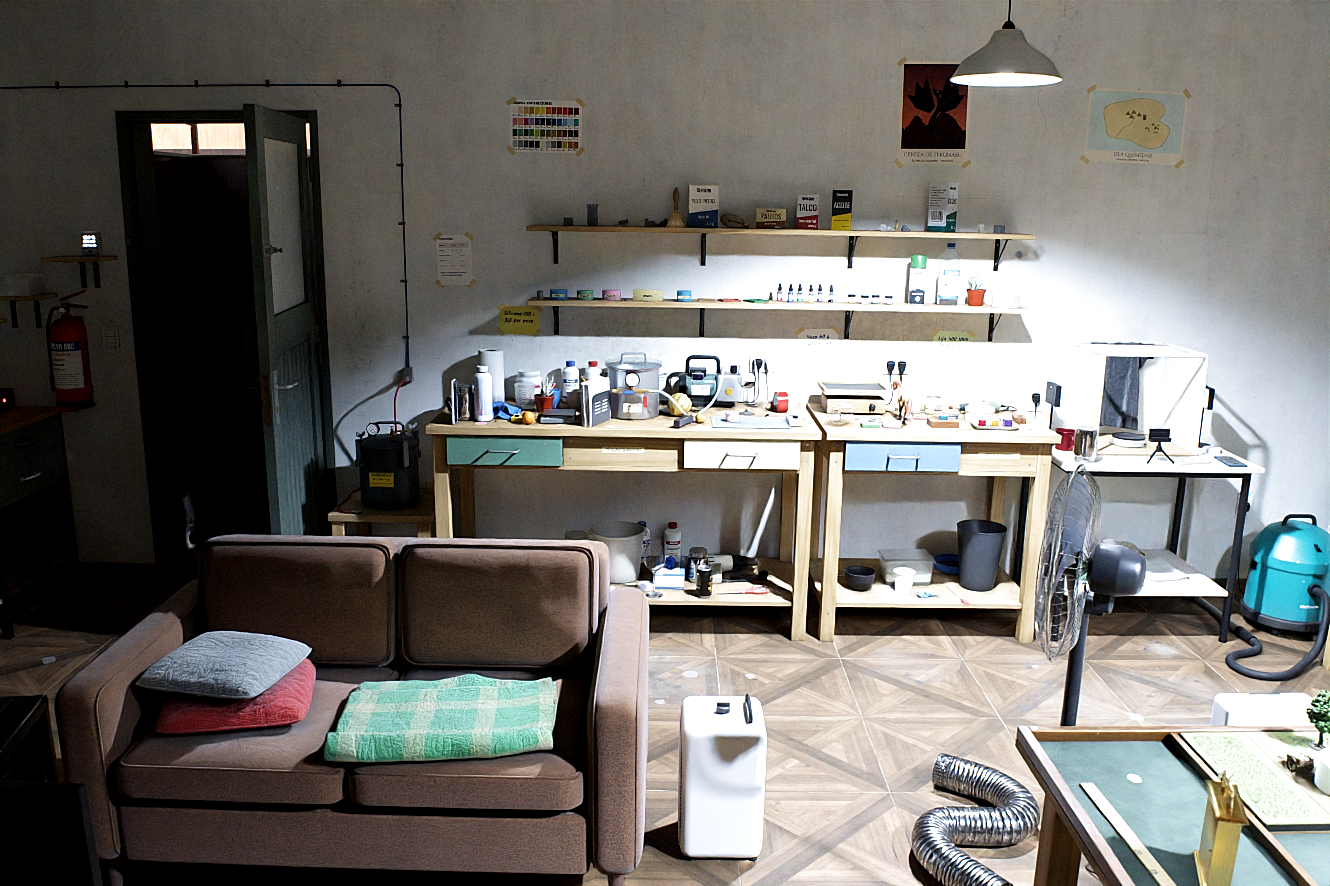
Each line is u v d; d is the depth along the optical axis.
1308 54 4.254
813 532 4.648
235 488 5.736
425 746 2.443
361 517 4.243
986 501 4.692
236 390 7.892
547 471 4.668
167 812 2.474
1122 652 4.138
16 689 3.668
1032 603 4.184
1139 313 4.501
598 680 2.533
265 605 2.871
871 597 4.261
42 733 2.785
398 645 2.913
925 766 3.285
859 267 4.463
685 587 4.345
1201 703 3.708
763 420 4.186
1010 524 4.716
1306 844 1.596
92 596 4.547
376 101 4.316
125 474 4.678
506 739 2.467
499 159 4.368
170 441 4.834
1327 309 4.492
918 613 4.522
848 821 2.986
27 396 4.599
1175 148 4.343
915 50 4.264
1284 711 2.348
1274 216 4.405
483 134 4.345
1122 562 2.094
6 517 4.692
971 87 4.295
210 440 7.183
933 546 4.740
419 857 2.497
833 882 2.712
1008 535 4.728
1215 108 4.307
